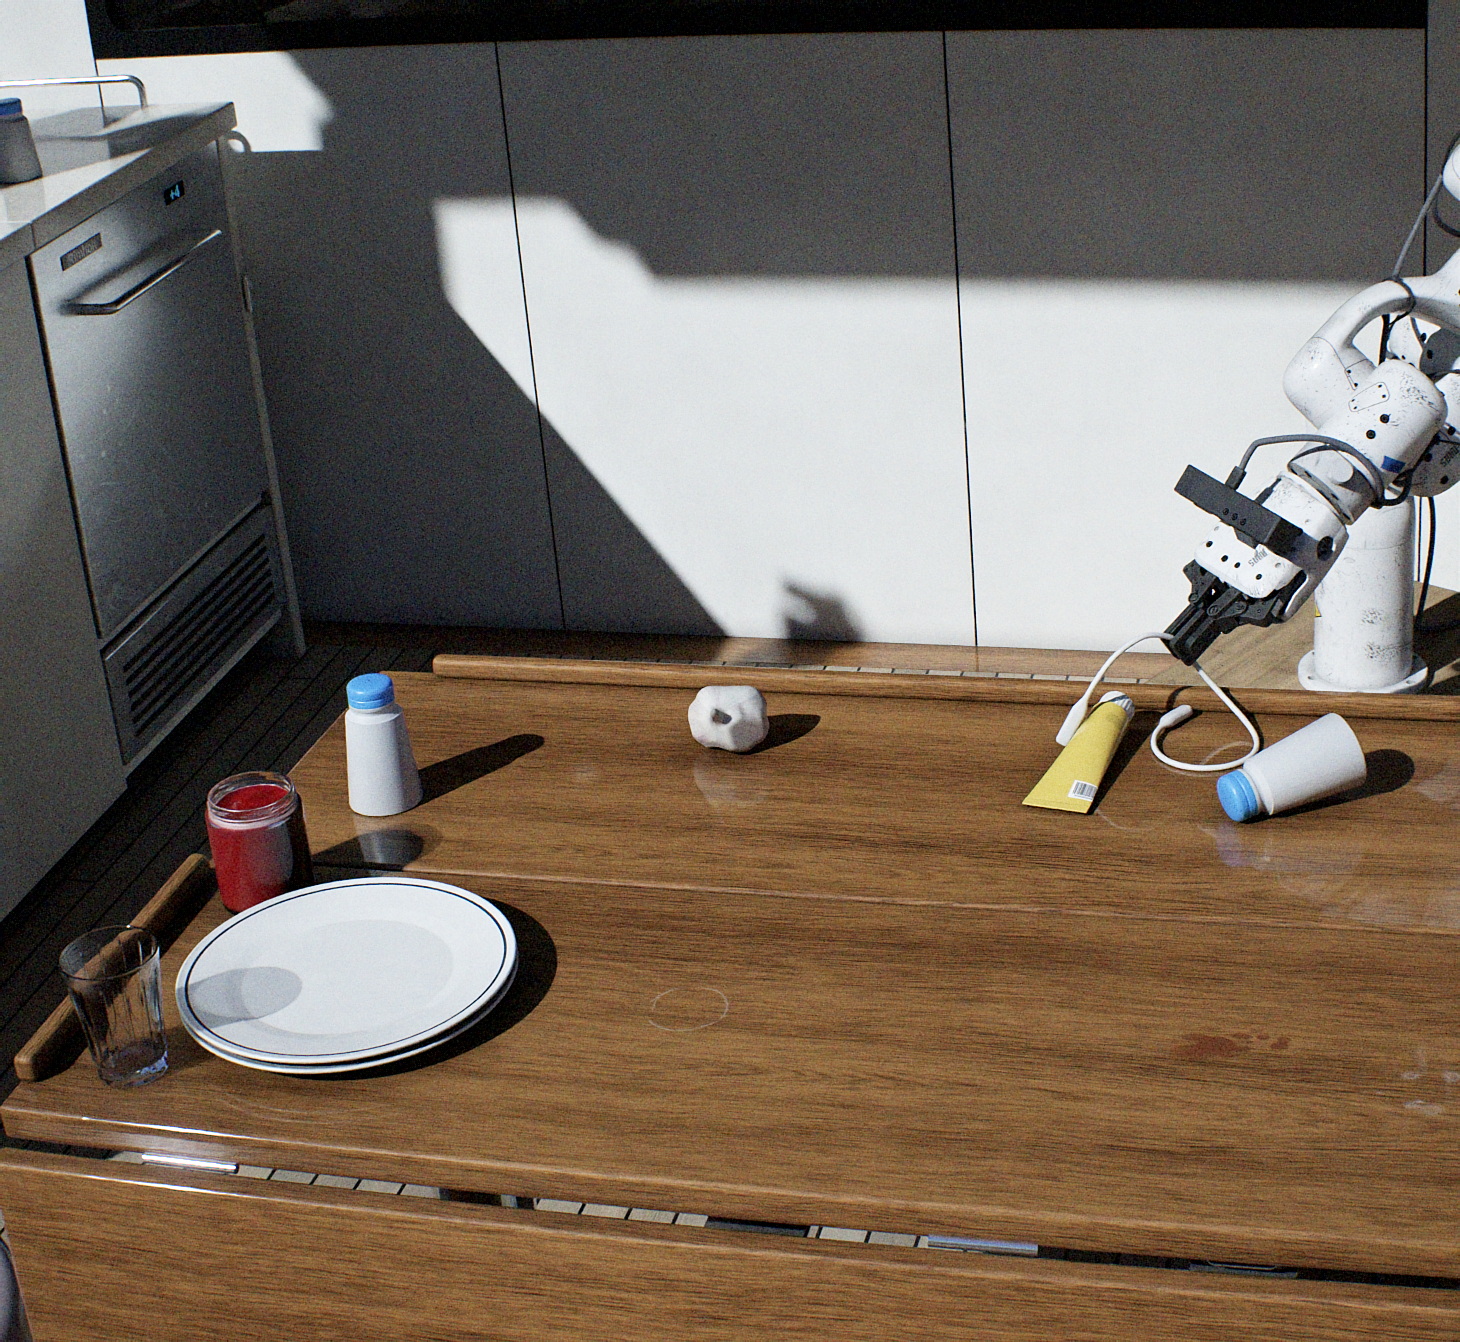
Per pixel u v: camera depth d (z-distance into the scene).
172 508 3.761
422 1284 1.737
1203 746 2.173
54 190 3.451
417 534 4.218
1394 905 1.913
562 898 2.020
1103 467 3.872
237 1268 1.775
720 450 4.018
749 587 4.107
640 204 3.878
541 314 3.996
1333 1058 1.743
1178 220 3.682
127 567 3.640
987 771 2.162
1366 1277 2.624
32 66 4.030
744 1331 1.682
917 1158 1.683
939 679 2.284
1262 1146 1.662
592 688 2.368
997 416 3.880
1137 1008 1.819
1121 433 3.842
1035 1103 1.728
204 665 3.881
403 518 4.212
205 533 3.864
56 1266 1.822
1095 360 3.804
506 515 4.162
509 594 4.223
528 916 1.999
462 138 3.903
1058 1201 1.630
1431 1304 1.547
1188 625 2.174
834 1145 1.704
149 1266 1.797
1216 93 3.589
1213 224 3.671
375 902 1.992
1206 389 3.779
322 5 5.048
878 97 3.715
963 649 4.043
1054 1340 1.622
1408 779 2.091
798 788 2.159
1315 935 1.885
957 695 2.281
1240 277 3.694
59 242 3.419
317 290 4.074
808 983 1.884
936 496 3.960
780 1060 1.798
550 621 4.225
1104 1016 1.814
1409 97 3.522
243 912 1.982
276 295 4.096
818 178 3.791
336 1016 1.858
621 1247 1.679
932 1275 1.625
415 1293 1.742
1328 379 2.242
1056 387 3.837
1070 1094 1.733
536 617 4.228
